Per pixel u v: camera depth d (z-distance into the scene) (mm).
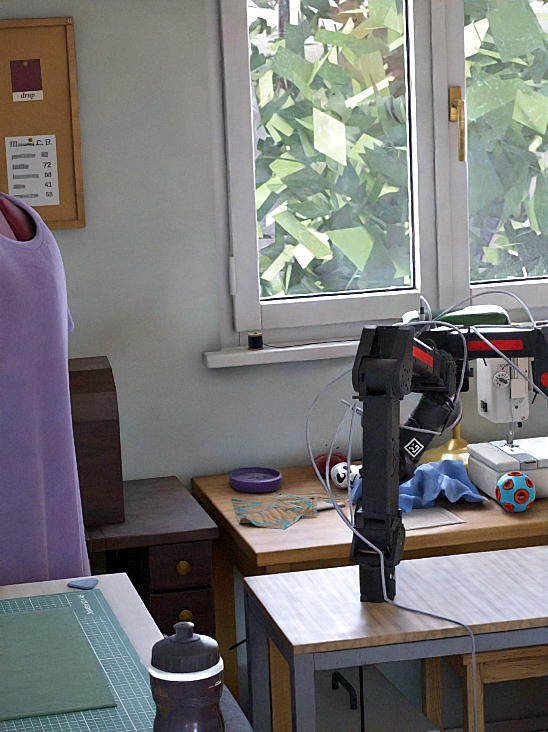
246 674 4083
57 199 3798
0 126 3747
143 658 2380
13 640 2456
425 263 4033
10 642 2449
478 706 3675
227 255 3951
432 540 3470
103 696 2238
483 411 3677
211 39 3866
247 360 3916
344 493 3780
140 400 3923
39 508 2820
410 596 3154
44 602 2616
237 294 3946
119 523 3552
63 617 2541
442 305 4047
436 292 4050
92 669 2333
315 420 4021
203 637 1899
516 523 3511
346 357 4014
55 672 2329
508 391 3650
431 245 4029
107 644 2429
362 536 3099
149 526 3522
